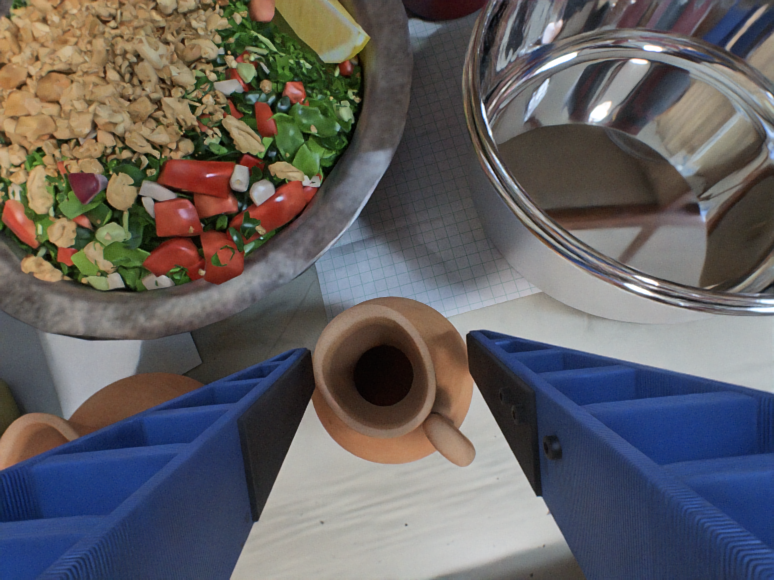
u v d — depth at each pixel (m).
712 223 0.161
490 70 0.158
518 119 0.182
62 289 0.153
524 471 0.066
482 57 0.134
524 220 0.113
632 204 0.167
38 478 0.051
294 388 0.091
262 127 0.139
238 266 0.145
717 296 0.098
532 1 0.149
